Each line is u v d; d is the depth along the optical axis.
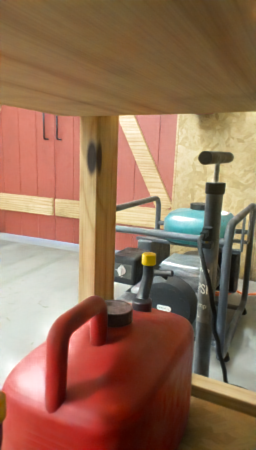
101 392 0.412
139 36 0.212
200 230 1.363
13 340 1.286
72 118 2.424
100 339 0.475
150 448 0.429
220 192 0.826
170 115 2.138
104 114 0.635
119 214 2.366
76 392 0.414
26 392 0.422
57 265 2.122
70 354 0.468
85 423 0.385
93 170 0.687
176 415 0.521
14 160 2.691
